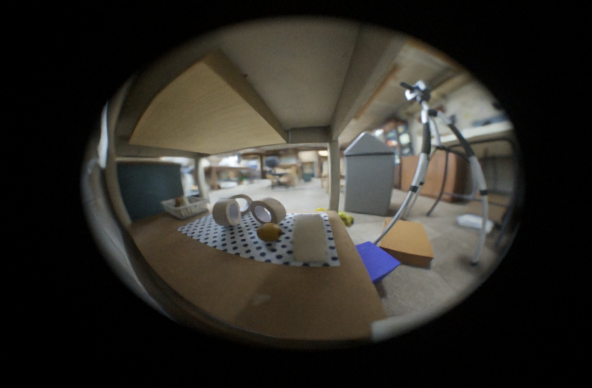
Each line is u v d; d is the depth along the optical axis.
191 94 0.059
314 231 0.132
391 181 0.564
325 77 0.115
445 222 0.306
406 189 1.278
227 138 0.299
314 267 0.129
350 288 0.072
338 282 0.088
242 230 0.256
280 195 1.513
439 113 0.125
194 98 0.071
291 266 0.133
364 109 1.434
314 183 3.072
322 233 0.129
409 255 0.179
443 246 0.161
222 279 0.076
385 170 0.577
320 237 0.124
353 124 2.431
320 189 1.965
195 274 0.065
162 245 0.093
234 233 0.234
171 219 0.228
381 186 0.609
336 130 0.300
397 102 1.031
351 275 0.099
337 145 0.404
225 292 0.051
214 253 0.136
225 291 0.053
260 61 0.059
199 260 0.102
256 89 0.144
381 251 0.185
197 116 0.124
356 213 0.737
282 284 0.088
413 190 0.220
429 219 0.409
